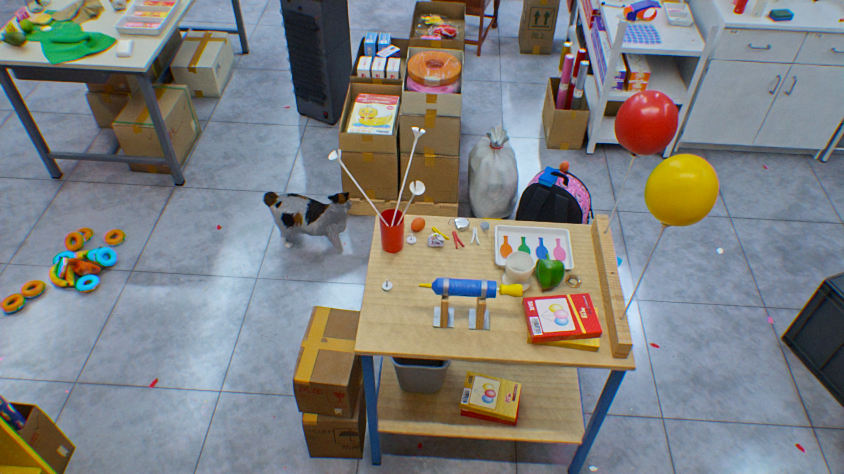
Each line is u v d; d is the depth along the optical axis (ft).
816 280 9.998
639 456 7.889
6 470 6.186
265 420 8.092
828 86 10.943
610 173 11.694
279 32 14.986
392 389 7.520
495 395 7.283
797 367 8.861
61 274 9.426
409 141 9.622
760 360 8.926
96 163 11.506
